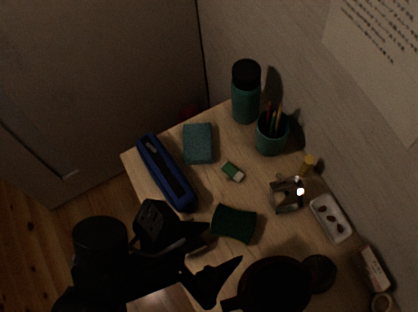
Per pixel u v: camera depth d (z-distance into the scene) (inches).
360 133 21.16
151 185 31.08
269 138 28.16
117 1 32.82
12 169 45.79
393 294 25.56
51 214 61.62
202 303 15.76
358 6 15.10
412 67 13.74
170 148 32.36
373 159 21.00
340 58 19.10
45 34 31.28
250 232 27.83
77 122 45.77
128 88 45.63
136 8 34.94
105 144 53.67
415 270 20.81
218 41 38.88
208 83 53.43
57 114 42.25
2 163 43.44
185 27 41.21
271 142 28.63
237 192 30.33
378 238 24.72
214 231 28.06
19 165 46.02
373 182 22.21
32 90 36.48
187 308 53.92
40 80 36.00
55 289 55.95
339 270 27.01
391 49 14.54
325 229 27.80
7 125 39.15
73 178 56.84
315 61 22.14
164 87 49.42
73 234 13.89
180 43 43.28
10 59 31.09
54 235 59.99
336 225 28.31
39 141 45.28
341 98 21.40
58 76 37.12
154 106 52.06
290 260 21.03
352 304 25.75
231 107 33.62
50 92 38.44
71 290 14.35
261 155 31.51
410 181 17.96
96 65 39.06
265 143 29.16
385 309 24.94
